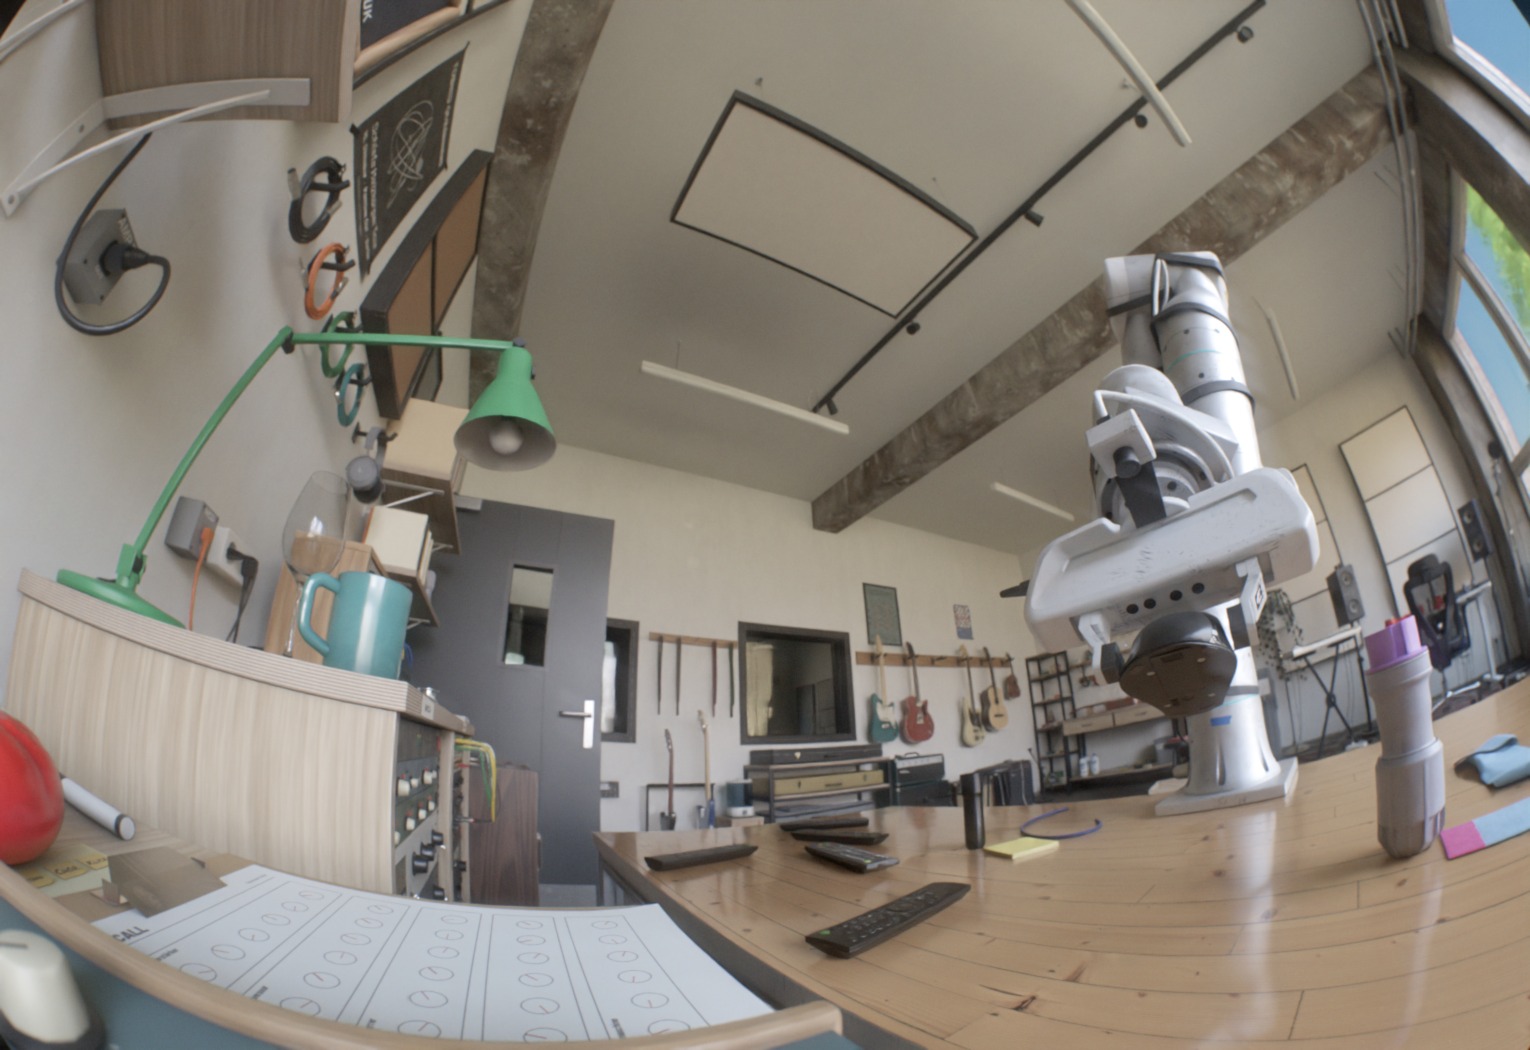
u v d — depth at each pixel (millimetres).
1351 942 80
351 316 821
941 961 266
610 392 3513
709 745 3732
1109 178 1873
